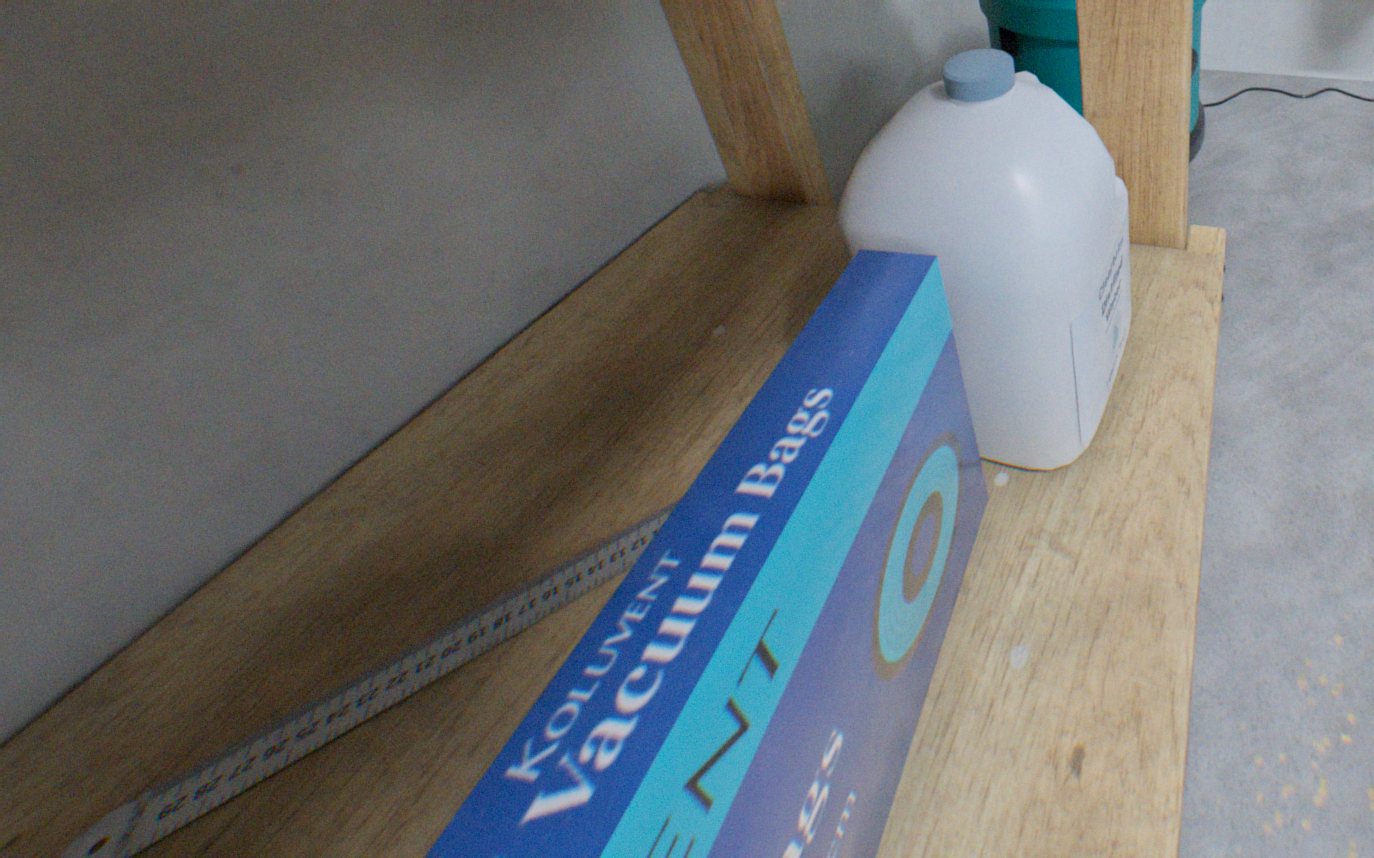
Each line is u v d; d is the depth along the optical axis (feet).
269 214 1.266
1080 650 1.049
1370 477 1.970
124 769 0.944
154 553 1.156
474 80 1.589
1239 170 3.393
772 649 0.621
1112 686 1.008
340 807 0.906
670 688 0.526
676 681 0.530
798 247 1.911
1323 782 1.395
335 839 0.879
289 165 1.288
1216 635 1.628
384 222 1.439
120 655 1.065
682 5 1.814
